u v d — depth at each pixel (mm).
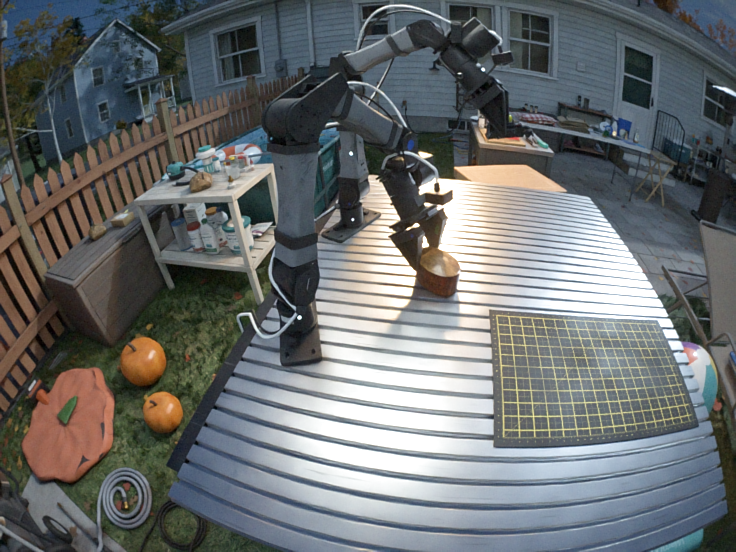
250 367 555
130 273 1858
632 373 460
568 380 480
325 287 733
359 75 717
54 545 453
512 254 800
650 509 255
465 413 465
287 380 533
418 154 650
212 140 3411
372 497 375
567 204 1045
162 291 2189
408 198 661
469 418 455
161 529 859
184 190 1738
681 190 3765
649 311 582
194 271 2360
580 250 803
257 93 4127
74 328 1813
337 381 543
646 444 342
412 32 547
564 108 4406
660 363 460
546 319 604
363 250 845
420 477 392
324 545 308
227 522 324
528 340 566
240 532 321
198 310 2006
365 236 901
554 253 795
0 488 463
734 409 651
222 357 1659
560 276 716
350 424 463
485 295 681
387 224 950
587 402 437
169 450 1192
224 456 421
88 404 1269
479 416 464
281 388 533
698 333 1117
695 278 1914
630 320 568
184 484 372
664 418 364
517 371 513
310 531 331
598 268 740
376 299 692
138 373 1379
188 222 2149
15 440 937
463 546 294
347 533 323
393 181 657
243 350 592
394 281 737
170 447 1206
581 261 760
